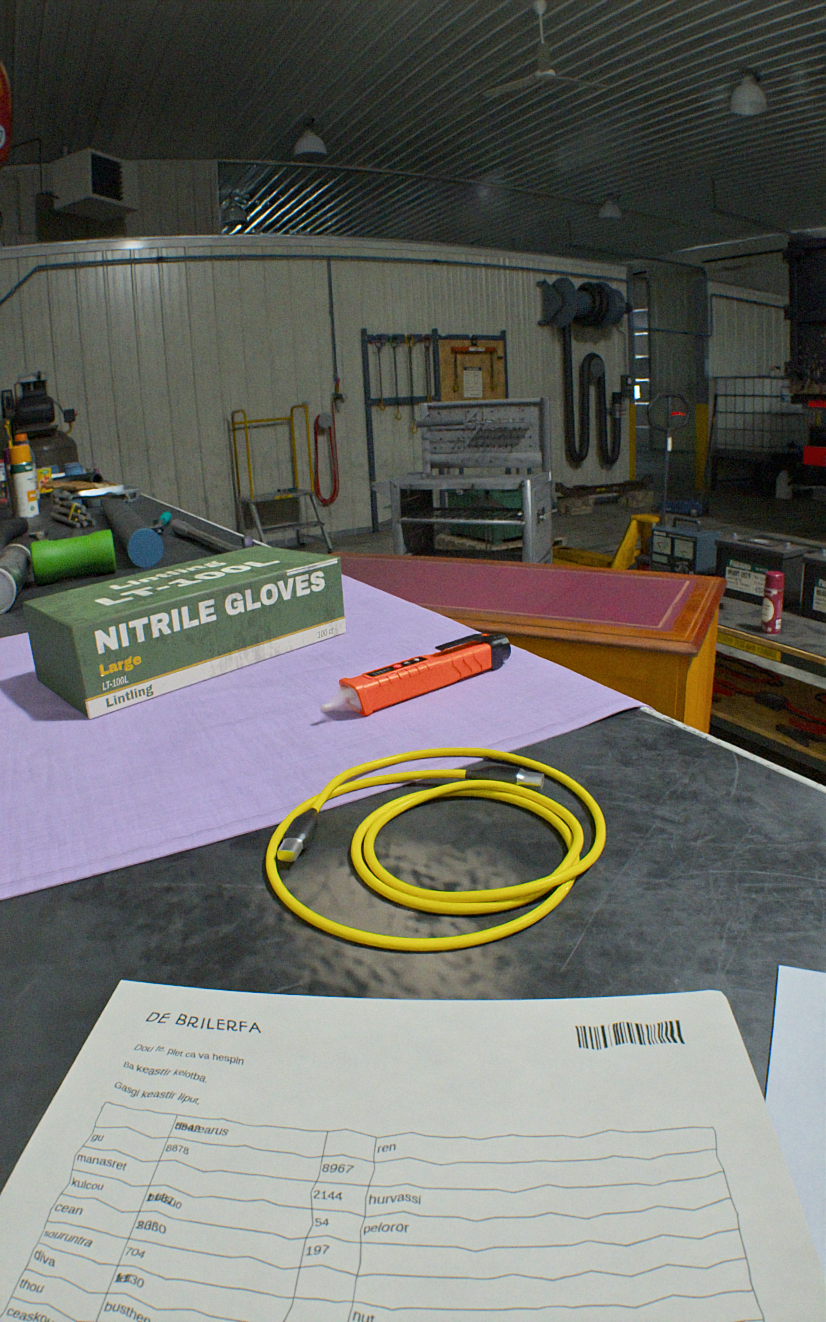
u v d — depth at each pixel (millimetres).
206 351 6356
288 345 6711
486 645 521
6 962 252
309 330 6770
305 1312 133
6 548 957
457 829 336
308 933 271
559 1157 171
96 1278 137
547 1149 174
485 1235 151
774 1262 130
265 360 6645
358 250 6774
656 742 406
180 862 319
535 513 3114
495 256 7494
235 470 6783
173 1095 196
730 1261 134
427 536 3708
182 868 315
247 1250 149
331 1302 136
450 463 3545
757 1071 190
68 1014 228
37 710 502
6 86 4503
